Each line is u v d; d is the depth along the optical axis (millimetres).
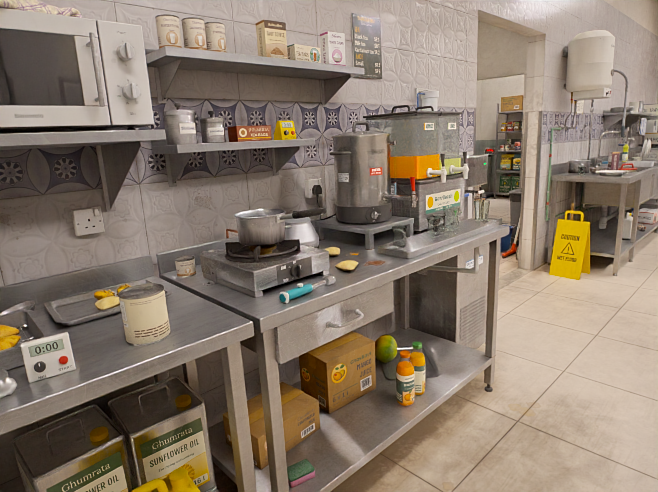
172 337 1025
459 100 2902
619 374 2345
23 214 1309
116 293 1360
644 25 5956
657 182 4840
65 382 842
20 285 1263
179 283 1446
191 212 1690
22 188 1299
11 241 1297
